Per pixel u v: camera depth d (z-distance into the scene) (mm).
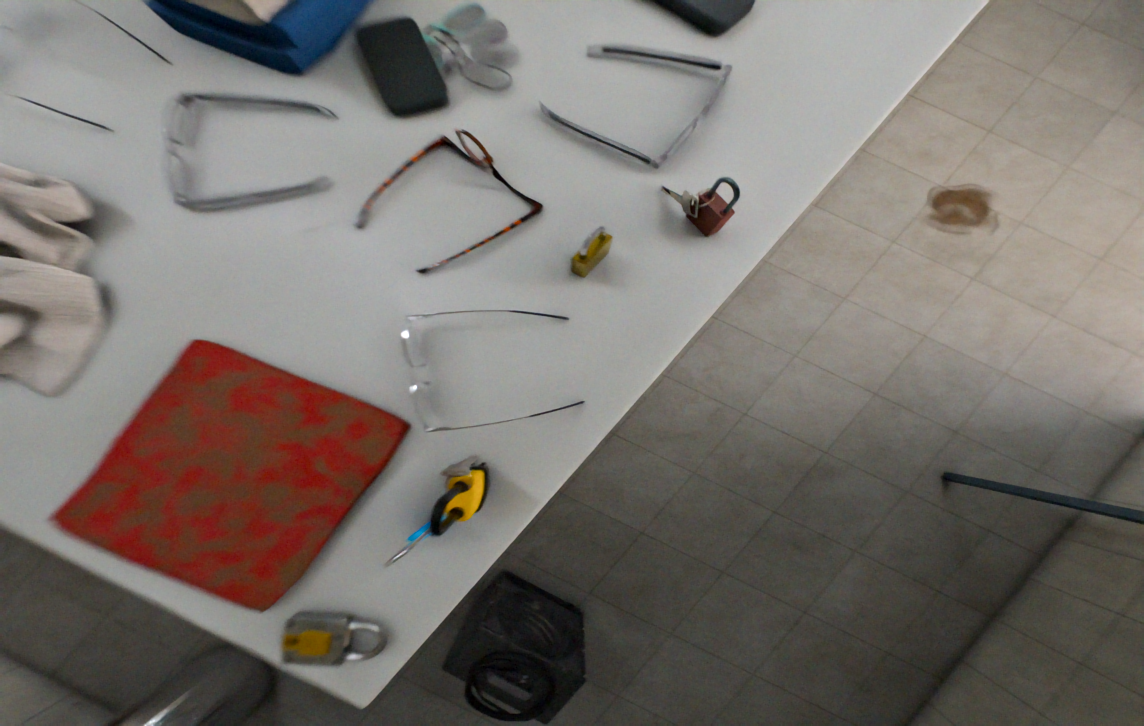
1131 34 1255
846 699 1156
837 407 1198
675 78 355
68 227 349
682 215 349
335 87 355
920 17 358
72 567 1177
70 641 1167
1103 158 1235
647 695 1157
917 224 1225
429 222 349
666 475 1188
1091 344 1206
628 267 347
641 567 1175
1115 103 1244
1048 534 1178
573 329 344
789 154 351
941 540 1178
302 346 344
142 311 345
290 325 344
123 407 341
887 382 1201
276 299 346
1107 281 1216
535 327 344
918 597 1170
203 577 321
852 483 1186
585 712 1155
